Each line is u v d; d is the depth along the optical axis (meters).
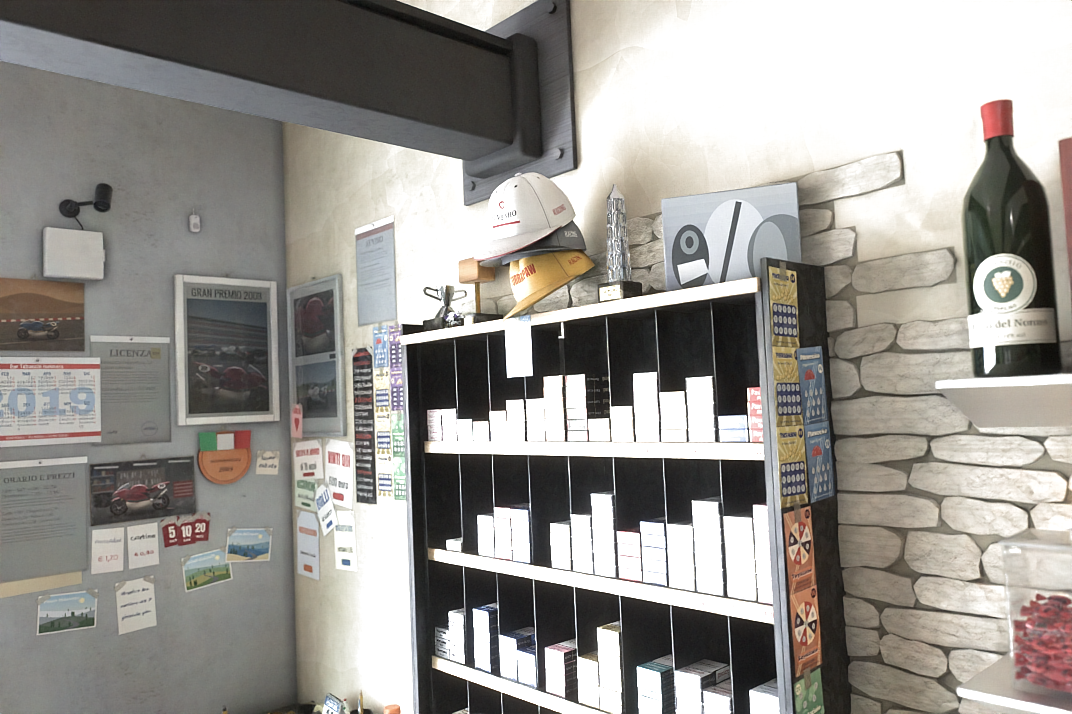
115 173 2.464
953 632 1.190
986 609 1.157
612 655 1.525
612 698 1.523
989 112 1.065
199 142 2.642
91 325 2.390
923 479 1.228
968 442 1.181
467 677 1.831
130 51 1.281
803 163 1.385
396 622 2.295
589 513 1.612
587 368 1.673
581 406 1.591
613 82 1.704
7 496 2.218
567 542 1.615
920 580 1.227
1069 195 0.981
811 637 1.242
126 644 2.394
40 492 2.271
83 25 1.233
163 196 2.554
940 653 1.206
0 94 2.276
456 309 2.098
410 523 1.930
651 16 1.630
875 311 1.292
